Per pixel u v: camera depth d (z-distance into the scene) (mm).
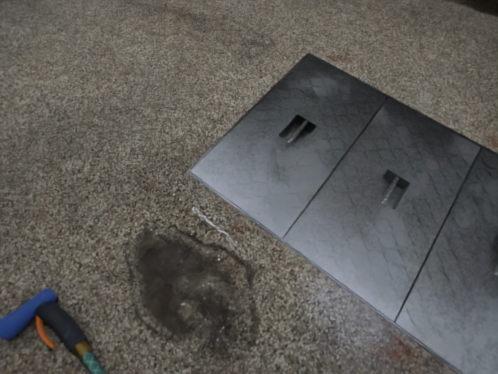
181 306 643
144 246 698
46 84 909
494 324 651
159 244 703
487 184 807
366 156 831
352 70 981
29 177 768
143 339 614
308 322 639
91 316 629
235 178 786
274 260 695
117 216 729
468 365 615
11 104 870
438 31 1085
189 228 722
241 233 721
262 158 816
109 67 949
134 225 721
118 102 887
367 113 900
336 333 631
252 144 835
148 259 685
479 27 1101
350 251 711
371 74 976
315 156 826
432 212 764
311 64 987
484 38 1075
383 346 623
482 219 760
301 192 776
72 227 713
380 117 897
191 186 772
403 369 606
